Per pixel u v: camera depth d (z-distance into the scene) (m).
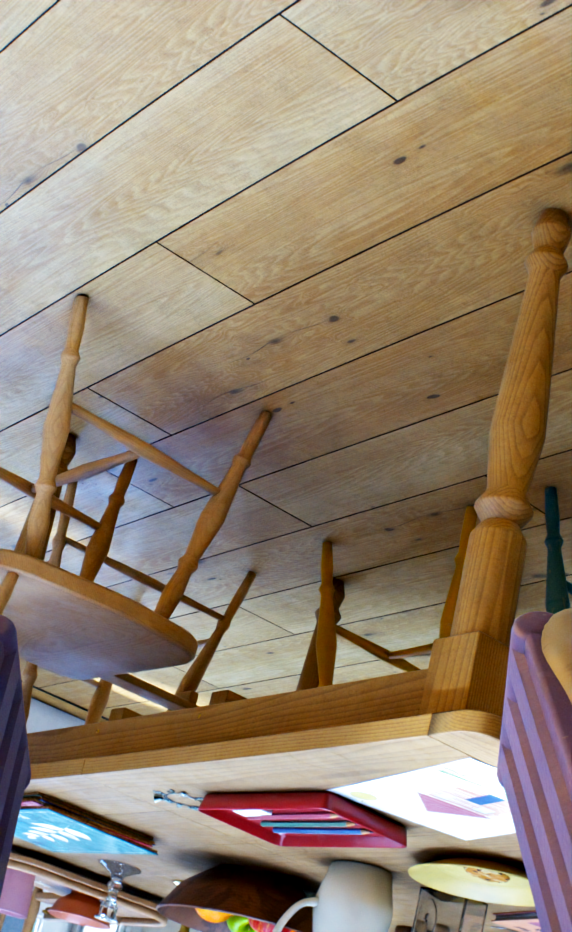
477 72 1.725
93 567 2.728
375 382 2.428
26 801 2.211
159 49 1.814
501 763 0.116
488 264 2.067
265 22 1.734
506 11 1.623
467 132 1.827
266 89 1.840
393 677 1.735
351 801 1.827
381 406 2.494
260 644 3.683
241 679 3.965
